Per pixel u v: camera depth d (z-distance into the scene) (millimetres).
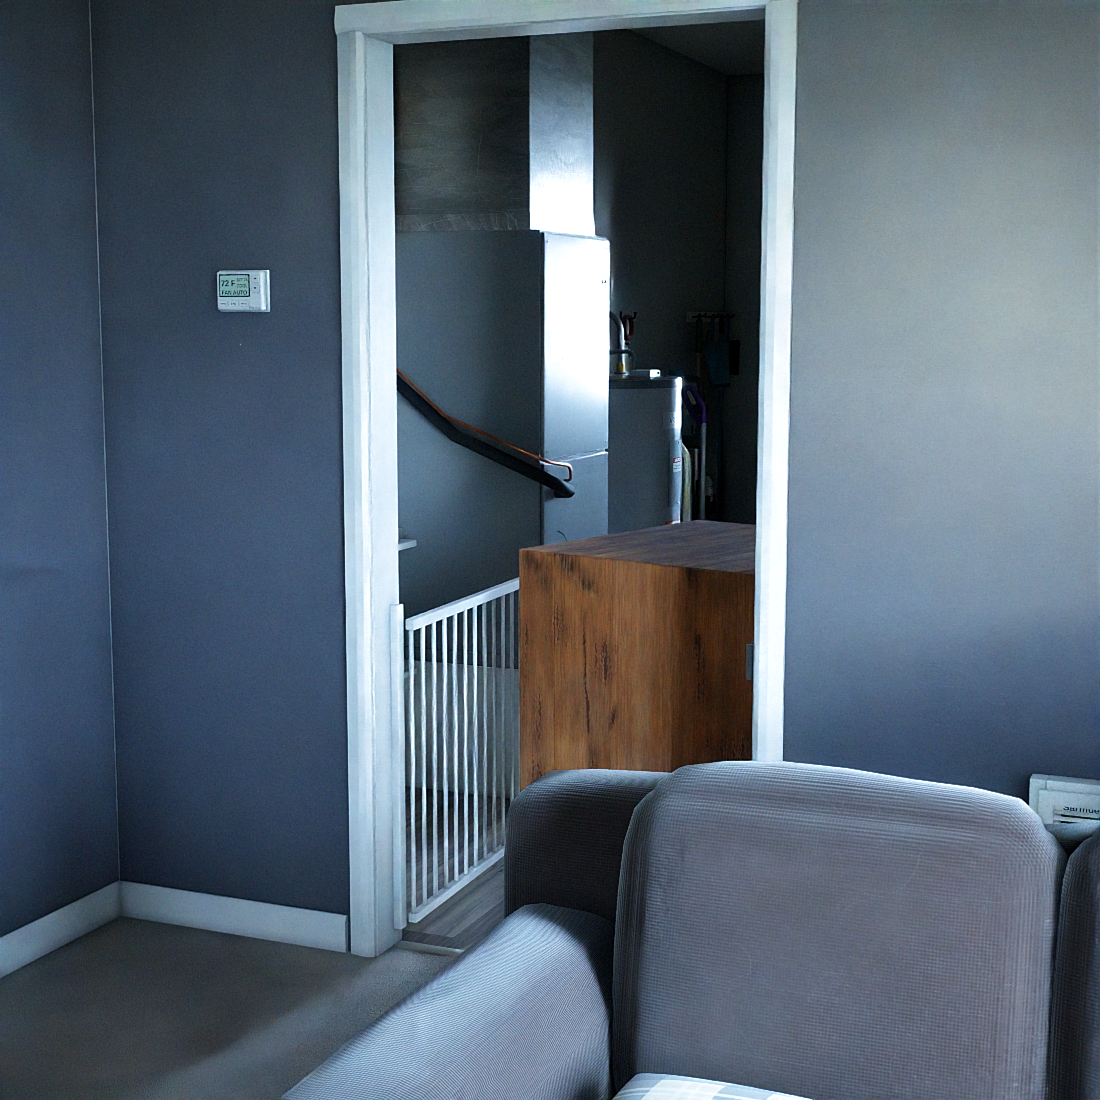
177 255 3816
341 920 3856
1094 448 3106
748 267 8367
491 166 4912
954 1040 1936
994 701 3234
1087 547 3132
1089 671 3159
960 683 3255
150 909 4061
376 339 3678
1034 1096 1937
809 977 1998
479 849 4619
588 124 5263
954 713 3266
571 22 3398
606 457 5420
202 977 3713
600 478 5380
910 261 3192
